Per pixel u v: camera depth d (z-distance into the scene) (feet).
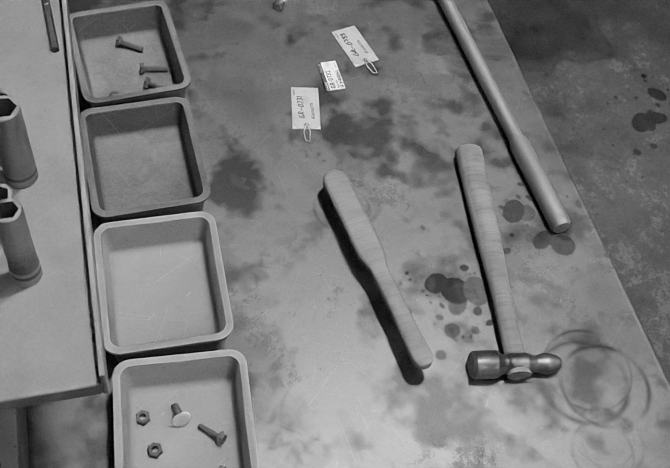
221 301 3.174
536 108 4.024
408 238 3.567
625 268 7.227
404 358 3.266
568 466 3.084
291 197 3.635
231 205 3.588
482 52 4.198
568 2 9.004
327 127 3.861
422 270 3.487
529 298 3.455
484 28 4.292
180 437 3.017
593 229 3.667
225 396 3.113
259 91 3.947
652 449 3.144
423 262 3.509
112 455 2.977
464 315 3.389
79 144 2.386
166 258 3.409
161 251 3.424
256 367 3.199
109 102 3.657
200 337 3.081
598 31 8.797
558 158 3.867
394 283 3.305
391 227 3.591
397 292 3.282
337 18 4.249
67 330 2.121
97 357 2.047
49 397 2.044
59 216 2.300
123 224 3.317
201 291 3.340
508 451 3.097
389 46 4.171
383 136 3.858
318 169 3.727
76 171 2.385
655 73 8.528
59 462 2.949
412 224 3.607
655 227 7.487
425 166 3.783
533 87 8.292
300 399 3.143
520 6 8.907
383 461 3.040
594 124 8.091
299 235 3.533
